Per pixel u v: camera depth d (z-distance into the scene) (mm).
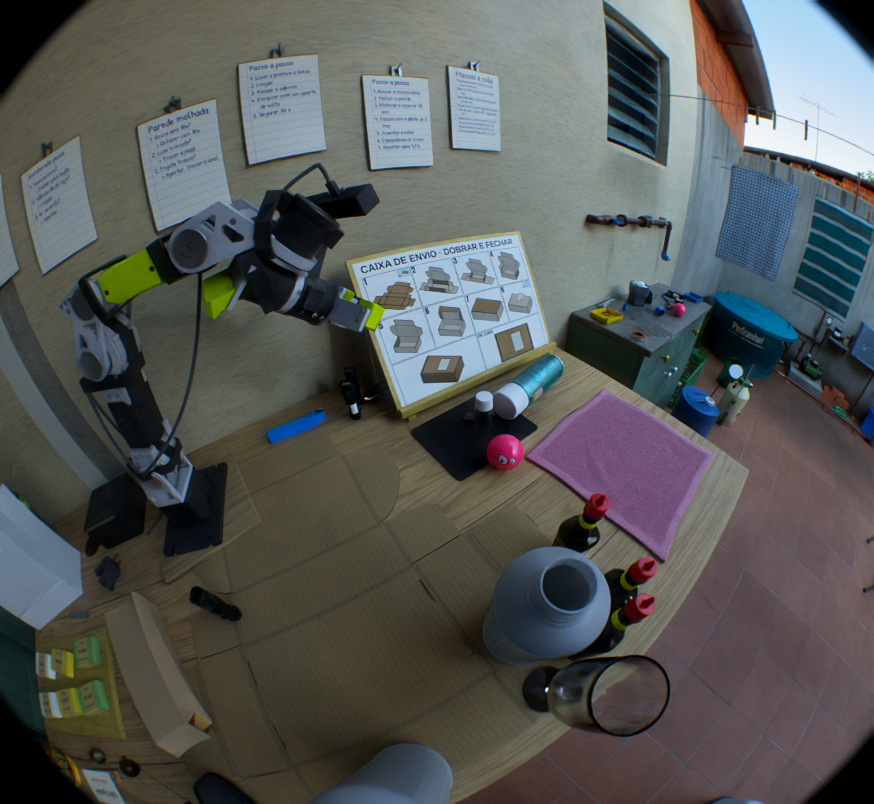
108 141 168
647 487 438
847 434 1315
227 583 330
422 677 258
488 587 346
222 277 241
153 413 307
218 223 191
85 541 316
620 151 780
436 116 469
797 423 1533
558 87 535
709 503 397
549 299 983
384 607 327
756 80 810
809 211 1278
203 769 102
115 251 281
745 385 1437
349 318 319
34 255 159
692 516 386
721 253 1488
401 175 516
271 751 158
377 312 324
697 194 1283
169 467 321
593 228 918
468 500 455
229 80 238
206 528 380
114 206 241
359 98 378
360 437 567
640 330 979
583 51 477
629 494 433
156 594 289
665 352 1056
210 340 475
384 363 567
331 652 276
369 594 340
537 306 735
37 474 271
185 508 361
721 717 434
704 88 838
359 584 351
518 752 181
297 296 286
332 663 265
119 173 217
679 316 1080
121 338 220
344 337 650
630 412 579
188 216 336
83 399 333
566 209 804
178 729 118
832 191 934
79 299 154
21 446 229
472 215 657
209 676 216
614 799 318
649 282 1394
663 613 283
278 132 343
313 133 376
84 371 191
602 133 698
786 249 1698
